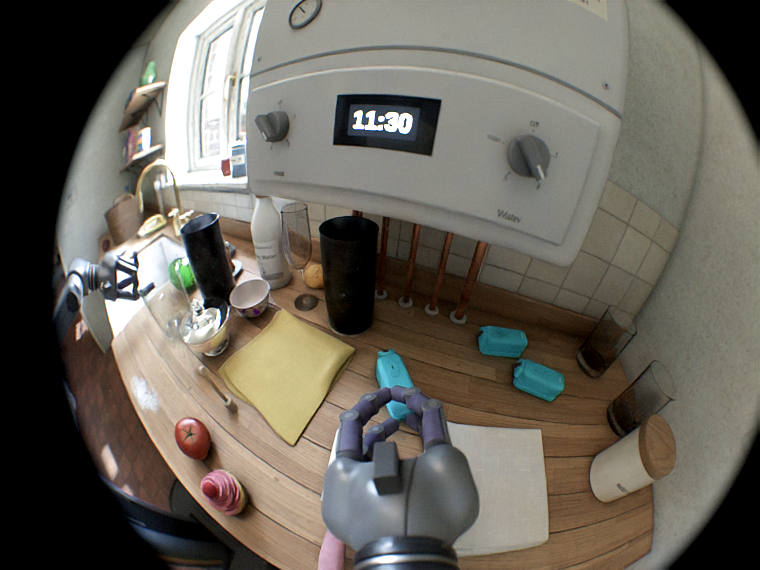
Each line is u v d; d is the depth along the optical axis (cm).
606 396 37.5
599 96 9.7
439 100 13.2
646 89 17.5
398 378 32.8
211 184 53.3
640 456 15.1
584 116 10.7
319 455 24.7
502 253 48.0
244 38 36.1
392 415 31.1
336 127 15.7
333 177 18.3
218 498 11.1
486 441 28.9
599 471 21.7
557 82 10.4
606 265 41.7
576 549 12.6
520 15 7.8
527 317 53.6
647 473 12.5
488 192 16.2
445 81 12.3
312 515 17.5
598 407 35.3
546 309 51.0
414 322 49.4
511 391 38.4
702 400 14.1
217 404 24.6
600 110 10.3
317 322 44.3
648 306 40.5
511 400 36.8
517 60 10.4
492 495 22.1
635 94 19.9
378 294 53.6
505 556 14.8
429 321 50.4
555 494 22.1
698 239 22.6
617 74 7.7
